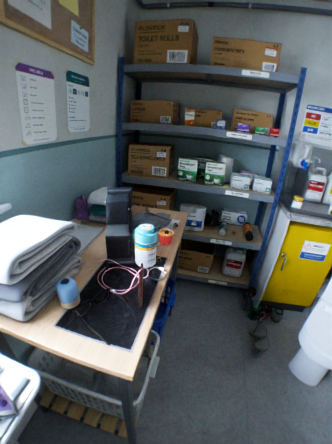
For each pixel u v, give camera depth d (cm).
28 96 69.6
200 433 90.9
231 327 155.4
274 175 175.1
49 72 76.3
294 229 137.0
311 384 111.0
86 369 104.5
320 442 84.8
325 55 127.9
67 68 85.7
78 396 82.6
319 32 122.5
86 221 112.0
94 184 135.1
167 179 161.0
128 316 59.1
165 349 136.4
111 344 50.2
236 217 189.6
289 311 169.9
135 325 56.4
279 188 140.6
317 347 99.5
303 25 123.2
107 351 48.4
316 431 89.3
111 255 79.9
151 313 60.9
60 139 93.9
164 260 85.5
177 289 192.7
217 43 114.3
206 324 157.8
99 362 45.4
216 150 178.4
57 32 73.2
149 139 186.8
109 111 134.5
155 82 164.3
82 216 113.3
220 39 112.9
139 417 96.5
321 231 132.8
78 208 111.9
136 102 145.6
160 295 68.1
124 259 80.7
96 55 104.8
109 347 49.4
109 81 125.2
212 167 151.3
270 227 153.8
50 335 50.1
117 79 134.7
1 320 51.6
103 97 123.0
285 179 154.5
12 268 46.8
